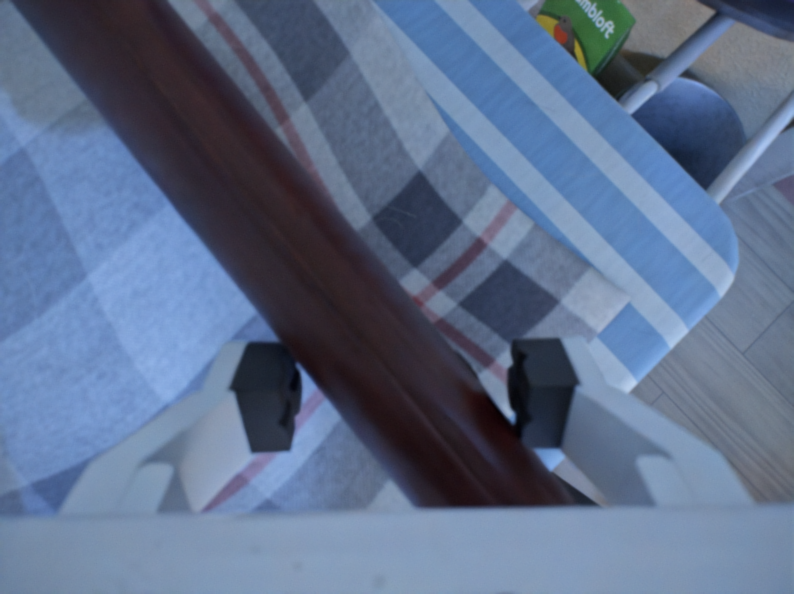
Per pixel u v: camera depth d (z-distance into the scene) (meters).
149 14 0.100
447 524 0.059
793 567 0.054
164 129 0.094
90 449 0.179
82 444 0.179
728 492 0.071
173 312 0.186
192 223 0.098
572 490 0.883
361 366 0.091
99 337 0.184
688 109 0.957
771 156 0.923
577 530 0.058
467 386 0.098
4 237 0.186
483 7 0.206
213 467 0.091
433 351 0.098
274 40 0.199
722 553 0.055
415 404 0.090
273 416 0.095
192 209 0.096
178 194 0.097
